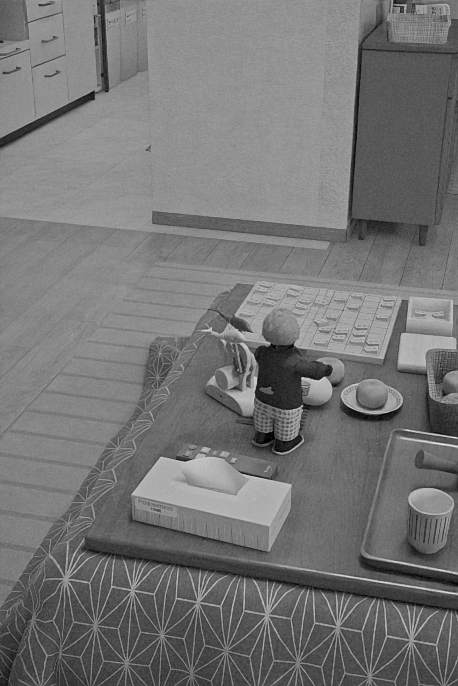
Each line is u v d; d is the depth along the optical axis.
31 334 3.032
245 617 1.390
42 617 1.457
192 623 1.412
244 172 3.783
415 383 1.917
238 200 3.842
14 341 2.986
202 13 3.554
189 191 3.883
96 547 1.476
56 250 3.703
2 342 2.980
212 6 3.533
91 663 1.445
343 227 3.771
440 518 1.383
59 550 1.501
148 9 3.603
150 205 4.207
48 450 2.420
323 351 2.012
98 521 1.505
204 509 1.452
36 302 3.257
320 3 3.424
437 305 2.198
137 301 3.260
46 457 2.391
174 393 1.875
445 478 1.605
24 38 5.130
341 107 3.566
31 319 3.133
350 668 1.357
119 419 2.558
